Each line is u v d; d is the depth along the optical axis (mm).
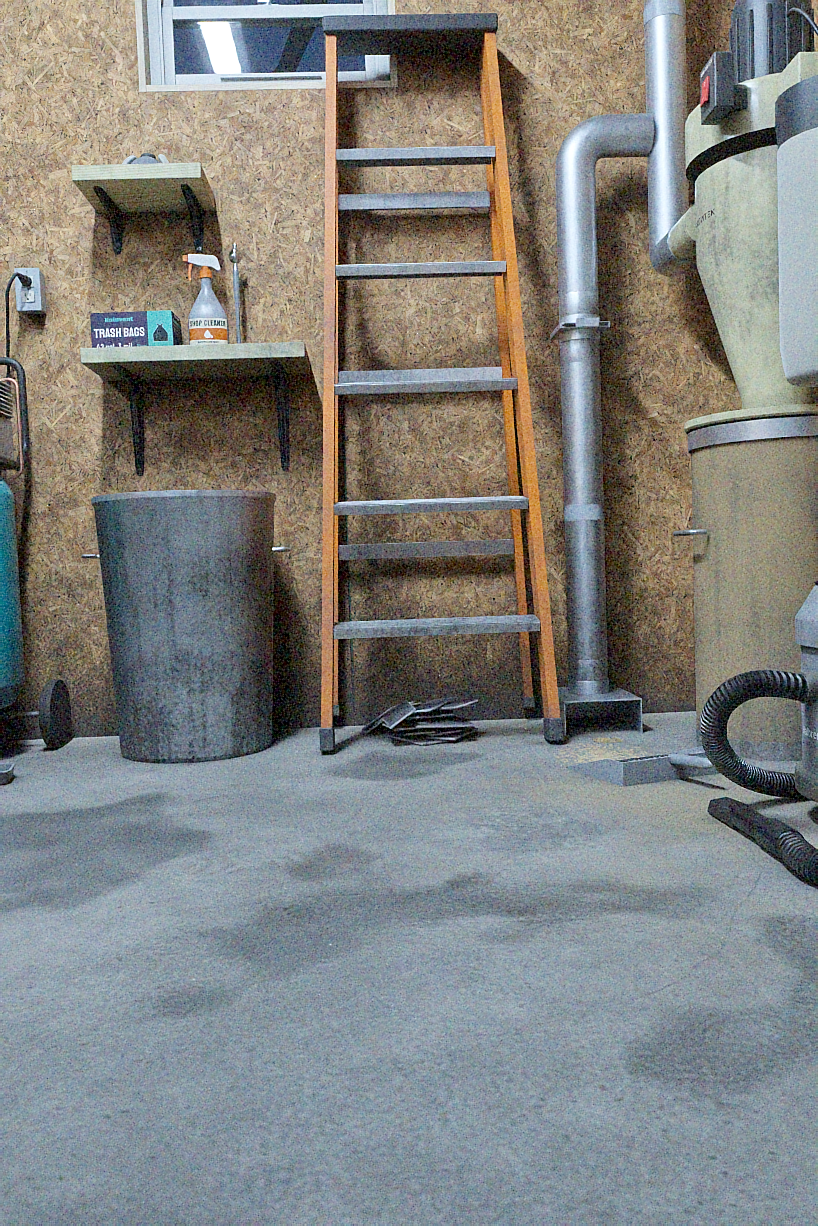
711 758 1667
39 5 2632
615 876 1395
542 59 2691
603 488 2763
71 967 1143
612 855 1493
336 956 1146
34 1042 962
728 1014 967
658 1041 919
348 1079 871
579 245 2534
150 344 2554
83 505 2710
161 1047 943
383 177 2692
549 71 2694
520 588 2709
